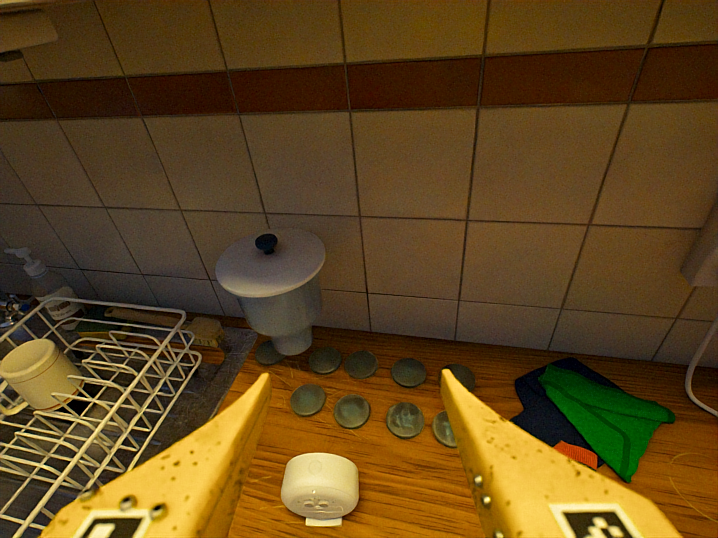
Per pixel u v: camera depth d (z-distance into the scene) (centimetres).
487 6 38.8
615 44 38.2
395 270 62.2
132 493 10.8
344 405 59.7
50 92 55.9
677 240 49.0
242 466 13.8
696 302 53.8
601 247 51.8
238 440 13.5
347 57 44.3
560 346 64.4
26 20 23.1
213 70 48.9
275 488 51.7
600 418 54.0
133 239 71.4
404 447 54.5
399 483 50.8
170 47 48.1
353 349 69.1
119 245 73.3
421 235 57.0
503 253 55.8
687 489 47.2
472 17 39.5
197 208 63.3
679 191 45.3
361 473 52.2
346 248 61.6
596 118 42.6
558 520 9.5
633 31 37.3
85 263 79.0
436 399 59.9
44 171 65.8
